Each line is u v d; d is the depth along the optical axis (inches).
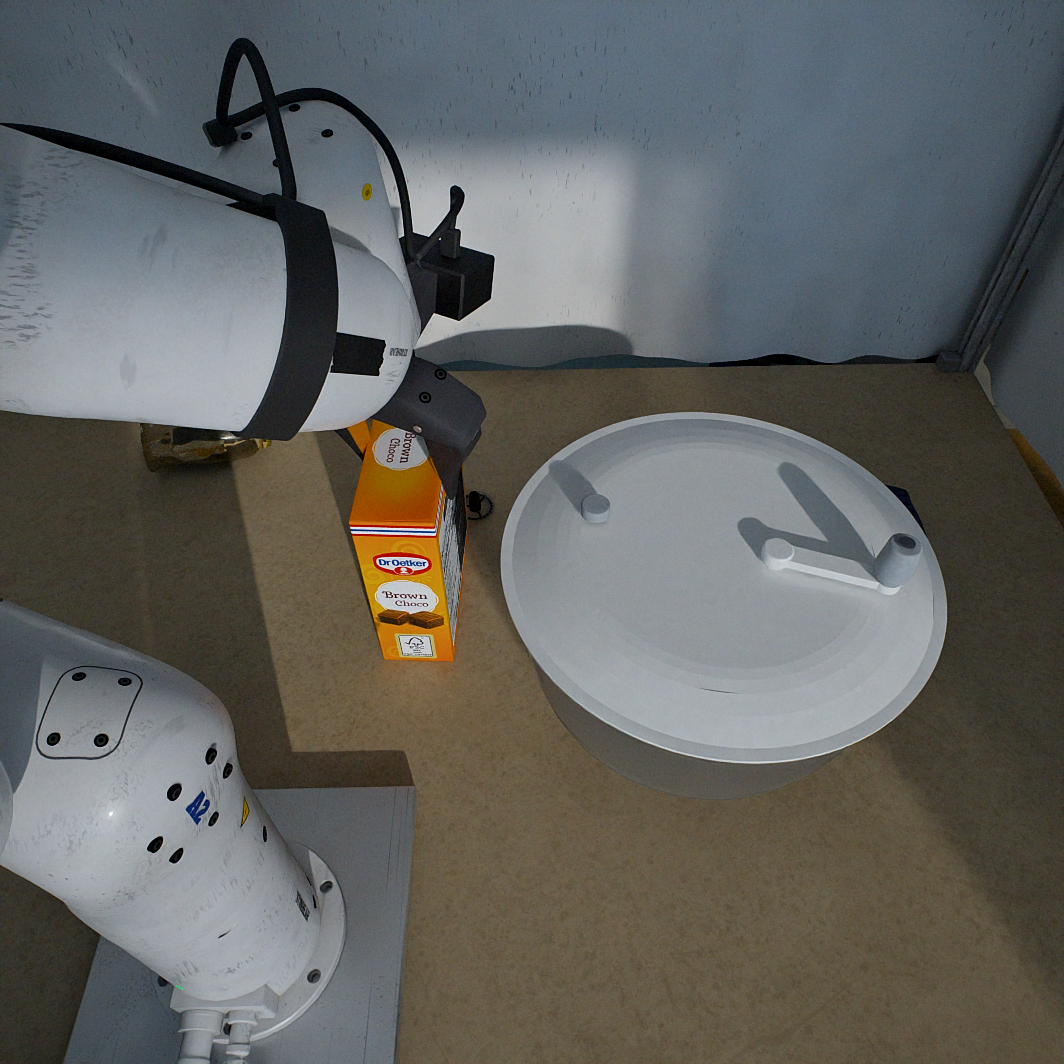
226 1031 20.33
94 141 10.86
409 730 26.38
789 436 25.52
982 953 22.05
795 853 23.79
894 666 20.04
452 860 23.73
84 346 9.80
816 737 19.00
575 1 27.25
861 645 20.16
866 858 23.68
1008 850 23.80
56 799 11.95
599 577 21.48
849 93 29.84
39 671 12.94
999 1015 21.11
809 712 19.20
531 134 30.28
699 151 31.29
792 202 32.68
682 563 21.76
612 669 19.92
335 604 29.59
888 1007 21.25
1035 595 29.61
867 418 35.75
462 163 31.45
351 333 12.53
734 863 23.62
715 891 23.13
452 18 27.70
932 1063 20.45
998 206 32.92
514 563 22.35
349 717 26.69
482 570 30.53
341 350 12.35
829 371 37.82
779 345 38.33
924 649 20.50
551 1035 20.90
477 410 20.69
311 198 14.70
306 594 29.88
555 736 26.21
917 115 29.95
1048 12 27.67
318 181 14.64
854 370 37.86
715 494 23.35
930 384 37.18
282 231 11.14
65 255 9.36
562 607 21.06
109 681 12.96
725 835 24.14
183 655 28.25
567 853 23.84
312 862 22.75
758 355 38.44
